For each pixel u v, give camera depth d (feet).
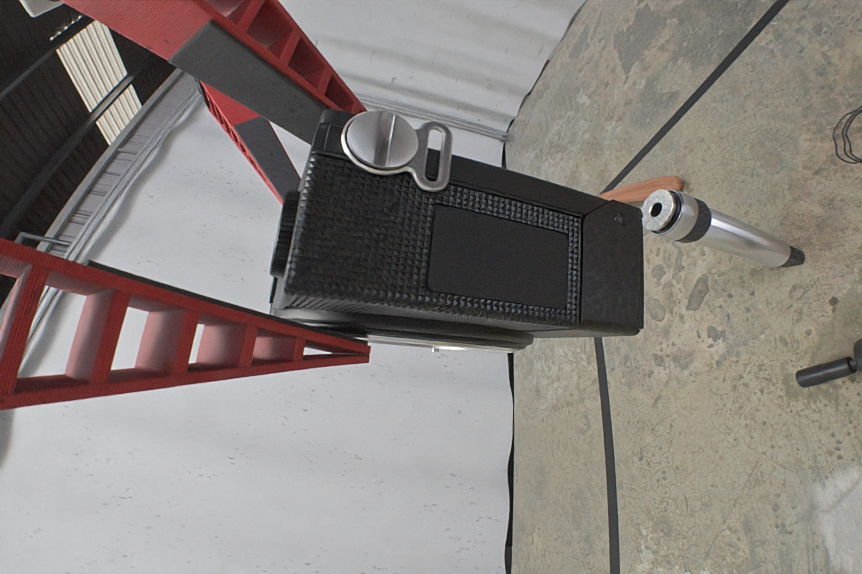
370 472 2.081
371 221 0.217
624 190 1.773
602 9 2.439
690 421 1.224
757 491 0.918
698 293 1.336
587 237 0.274
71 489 1.593
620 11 2.202
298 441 2.080
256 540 1.756
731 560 0.905
